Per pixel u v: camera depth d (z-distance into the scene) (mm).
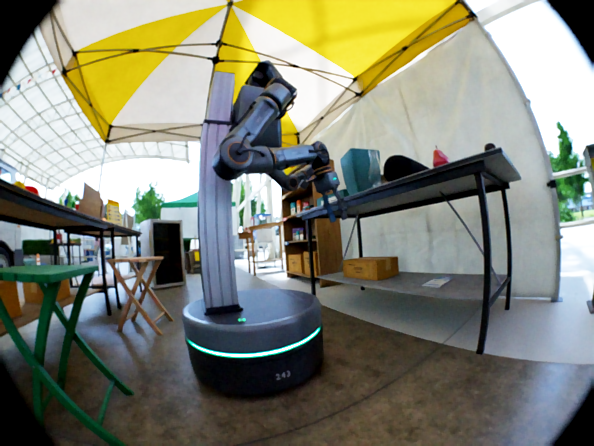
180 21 1288
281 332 544
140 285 2006
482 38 754
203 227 641
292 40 1765
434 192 1044
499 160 504
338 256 2266
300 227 3105
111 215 1488
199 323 534
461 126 1149
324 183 707
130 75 1530
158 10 979
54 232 897
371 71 1842
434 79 1250
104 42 888
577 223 673
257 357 507
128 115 2078
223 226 674
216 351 506
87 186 958
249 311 649
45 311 184
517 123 762
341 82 2191
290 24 1566
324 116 2646
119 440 193
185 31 1474
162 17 1096
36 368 118
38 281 170
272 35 1749
